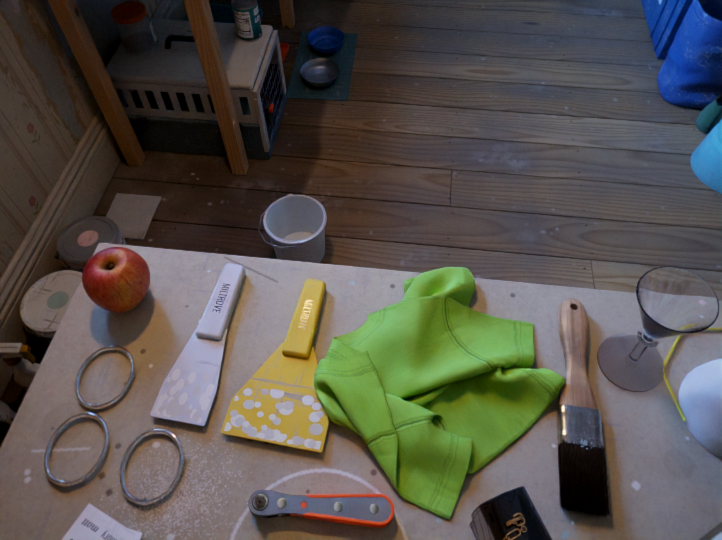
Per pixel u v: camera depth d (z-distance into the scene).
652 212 1.741
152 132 1.839
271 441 0.551
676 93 1.980
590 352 0.610
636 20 2.316
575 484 0.520
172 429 0.567
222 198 1.792
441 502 0.523
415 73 2.137
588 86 2.084
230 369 0.603
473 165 1.862
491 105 2.029
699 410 0.550
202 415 0.567
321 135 1.951
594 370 0.598
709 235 1.689
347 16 2.354
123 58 1.726
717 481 0.533
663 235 1.691
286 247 1.504
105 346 0.616
